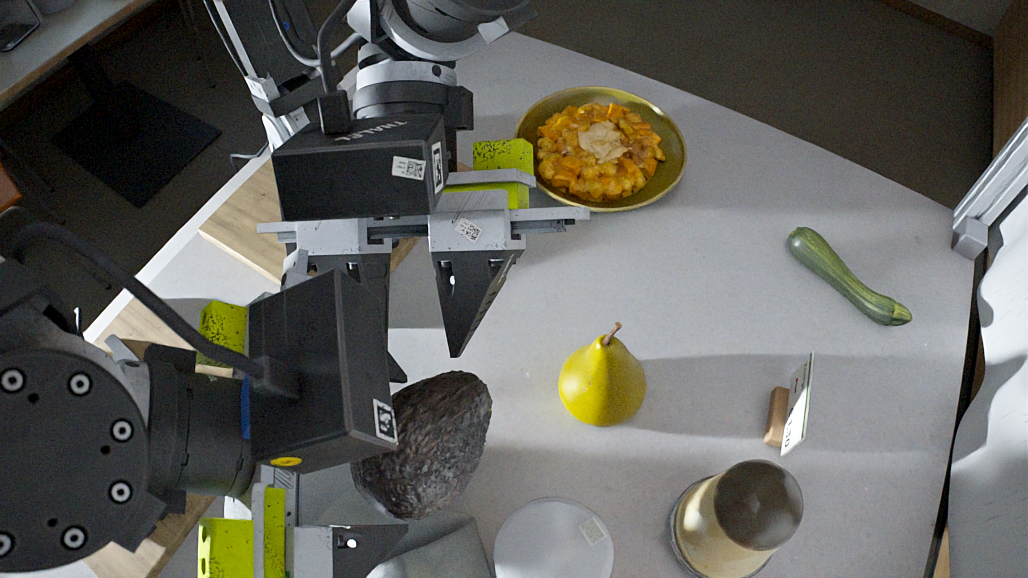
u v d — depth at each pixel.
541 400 0.599
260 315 0.228
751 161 0.787
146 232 1.804
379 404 0.216
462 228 0.314
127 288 0.161
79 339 0.182
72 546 0.136
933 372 0.609
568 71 0.888
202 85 2.229
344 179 0.238
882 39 2.465
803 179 0.770
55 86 2.266
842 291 0.656
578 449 0.570
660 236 0.714
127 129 1.992
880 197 0.756
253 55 0.507
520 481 0.553
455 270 0.322
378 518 0.508
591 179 0.716
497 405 0.596
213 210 0.741
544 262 0.692
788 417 0.559
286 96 0.534
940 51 2.448
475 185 0.320
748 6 2.549
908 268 0.690
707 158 0.788
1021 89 1.801
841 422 0.580
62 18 1.273
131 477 0.151
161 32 2.482
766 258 0.697
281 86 0.560
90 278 1.701
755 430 0.578
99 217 1.844
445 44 0.294
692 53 2.317
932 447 0.560
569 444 0.573
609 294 0.668
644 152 0.739
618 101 0.806
